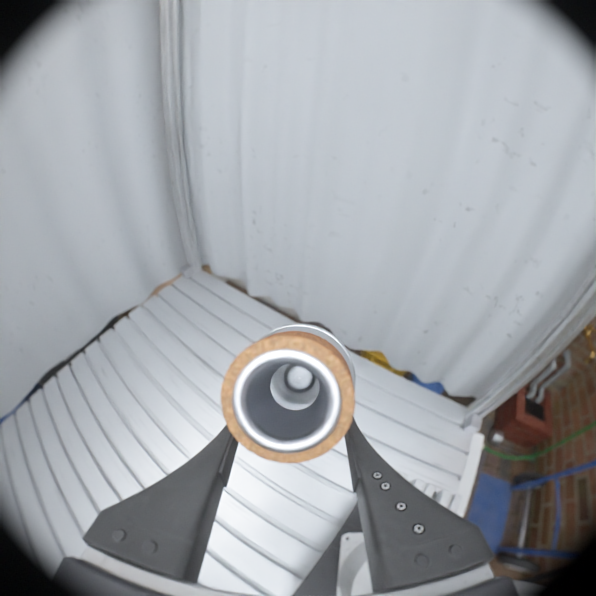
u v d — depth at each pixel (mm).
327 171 340
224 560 199
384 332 469
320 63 240
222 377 453
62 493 204
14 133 167
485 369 352
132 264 502
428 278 349
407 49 173
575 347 826
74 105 227
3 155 166
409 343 421
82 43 172
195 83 346
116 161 365
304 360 79
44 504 173
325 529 249
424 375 442
